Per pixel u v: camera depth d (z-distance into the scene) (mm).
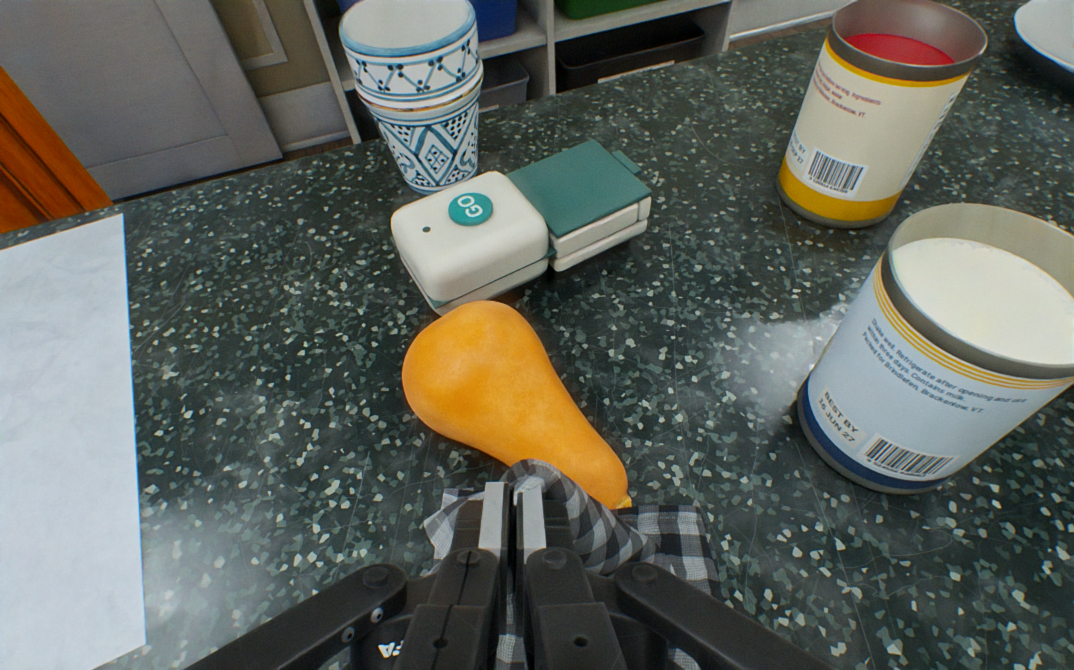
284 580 254
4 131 1003
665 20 1996
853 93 306
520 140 439
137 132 1714
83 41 1505
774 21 2303
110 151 1726
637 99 465
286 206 404
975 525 256
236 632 242
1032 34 474
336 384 314
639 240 370
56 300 359
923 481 252
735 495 268
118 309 352
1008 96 448
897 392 218
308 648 97
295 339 333
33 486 285
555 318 335
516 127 449
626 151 426
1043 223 216
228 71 1675
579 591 114
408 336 331
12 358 333
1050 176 391
